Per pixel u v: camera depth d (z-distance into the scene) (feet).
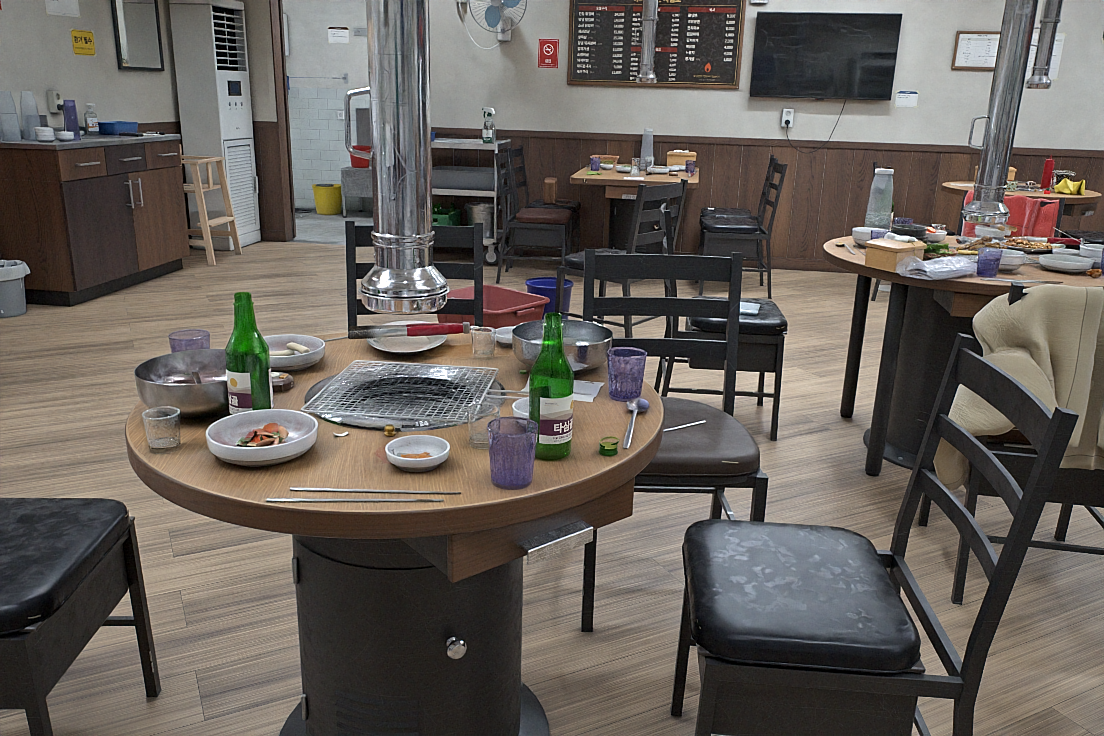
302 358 5.368
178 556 7.934
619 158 21.669
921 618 5.024
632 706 6.161
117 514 5.495
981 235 11.010
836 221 21.289
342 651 4.859
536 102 21.588
